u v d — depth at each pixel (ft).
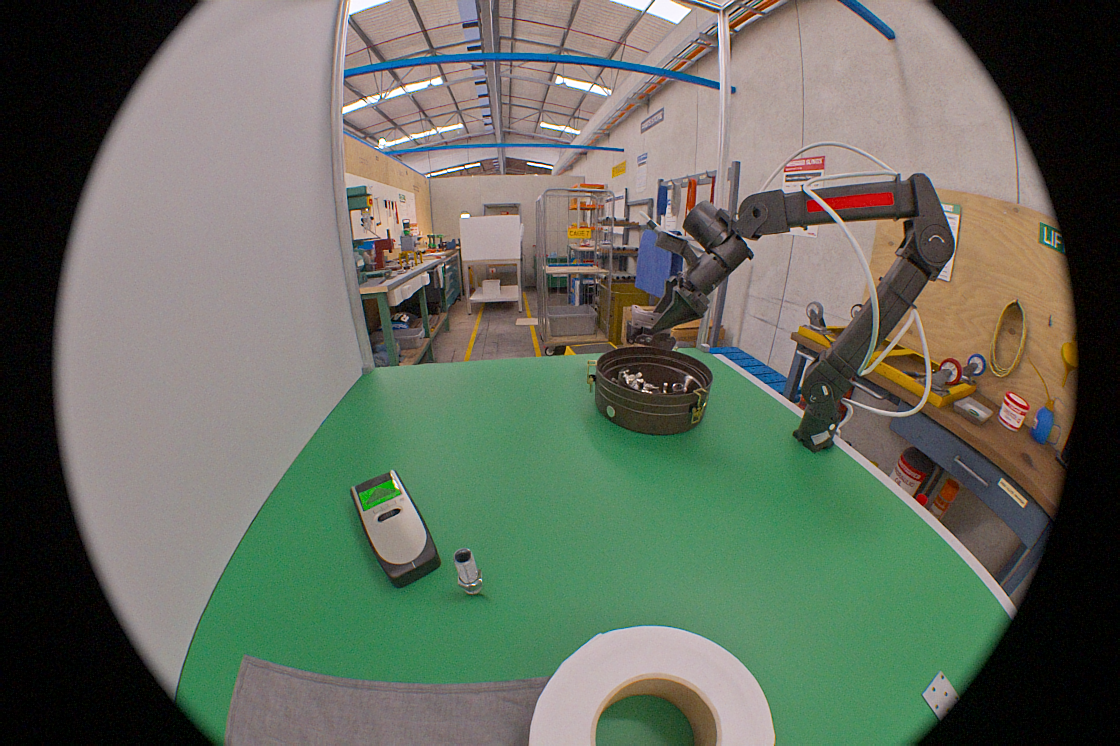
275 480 1.196
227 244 0.930
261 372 1.184
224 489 0.863
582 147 12.152
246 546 0.869
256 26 0.655
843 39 2.651
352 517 1.107
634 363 2.179
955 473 1.633
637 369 2.080
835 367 1.313
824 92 3.464
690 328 6.800
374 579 0.882
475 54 4.627
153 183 0.481
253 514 1.000
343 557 0.937
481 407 1.913
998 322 1.664
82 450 0.255
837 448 1.470
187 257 0.719
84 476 0.244
